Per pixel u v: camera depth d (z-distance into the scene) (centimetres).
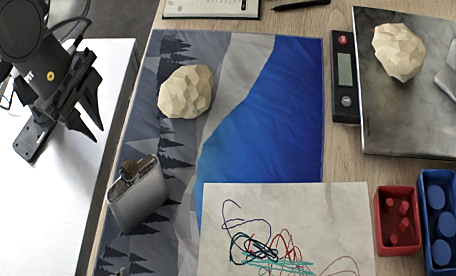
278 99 76.4
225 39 85.1
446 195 63.3
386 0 88.6
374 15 81.3
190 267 61.9
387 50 70.1
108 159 82.2
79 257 68.8
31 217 72.9
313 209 65.0
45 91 45.3
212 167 70.4
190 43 85.3
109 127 82.1
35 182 76.8
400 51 67.1
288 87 77.6
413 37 68.1
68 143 80.9
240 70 80.6
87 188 75.4
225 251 62.7
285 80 78.5
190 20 89.0
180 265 62.1
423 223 60.1
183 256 62.8
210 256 62.5
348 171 68.0
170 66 82.6
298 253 61.6
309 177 68.0
